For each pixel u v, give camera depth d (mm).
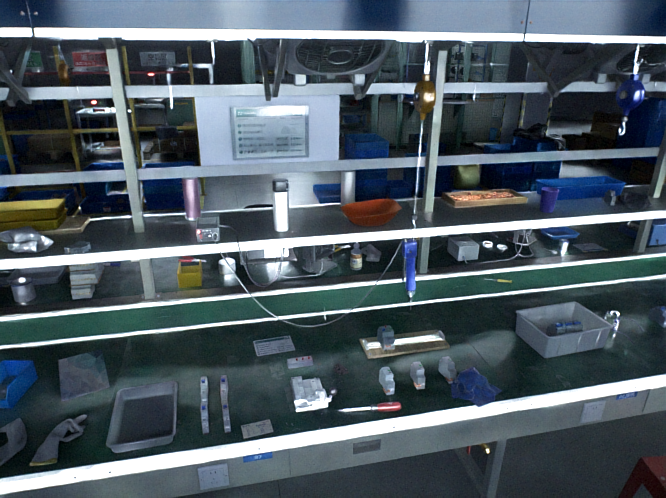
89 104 9727
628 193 2482
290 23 1277
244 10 1242
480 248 2816
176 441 1436
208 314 2110
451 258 2682
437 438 1608
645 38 1516
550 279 2450
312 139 2127
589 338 1850
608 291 2335
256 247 1991
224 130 2031
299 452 1498
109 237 2015
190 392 1638
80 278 2194
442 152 8899
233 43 10530
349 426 1497
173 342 1911
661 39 1530
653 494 1688
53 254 1850
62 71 2309
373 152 5920
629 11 1469
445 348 1885
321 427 1494
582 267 2586
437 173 6187
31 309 2112
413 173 6365
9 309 2110
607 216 2326
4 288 2314
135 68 10299
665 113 7271
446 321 2072
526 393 1646
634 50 1880
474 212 2351
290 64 1722
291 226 2152
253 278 2436
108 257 1873
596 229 3123
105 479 1380
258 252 2605
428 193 2303
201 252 1948
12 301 2199
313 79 8270
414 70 11376
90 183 6169
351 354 1847
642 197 2435
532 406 1624
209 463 1440
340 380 1704
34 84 10000
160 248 1908
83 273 2203
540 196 2610
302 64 1725
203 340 1925
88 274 2197
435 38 1375
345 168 2207
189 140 8270
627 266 2601
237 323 2044
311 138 2124
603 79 2093
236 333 1974
